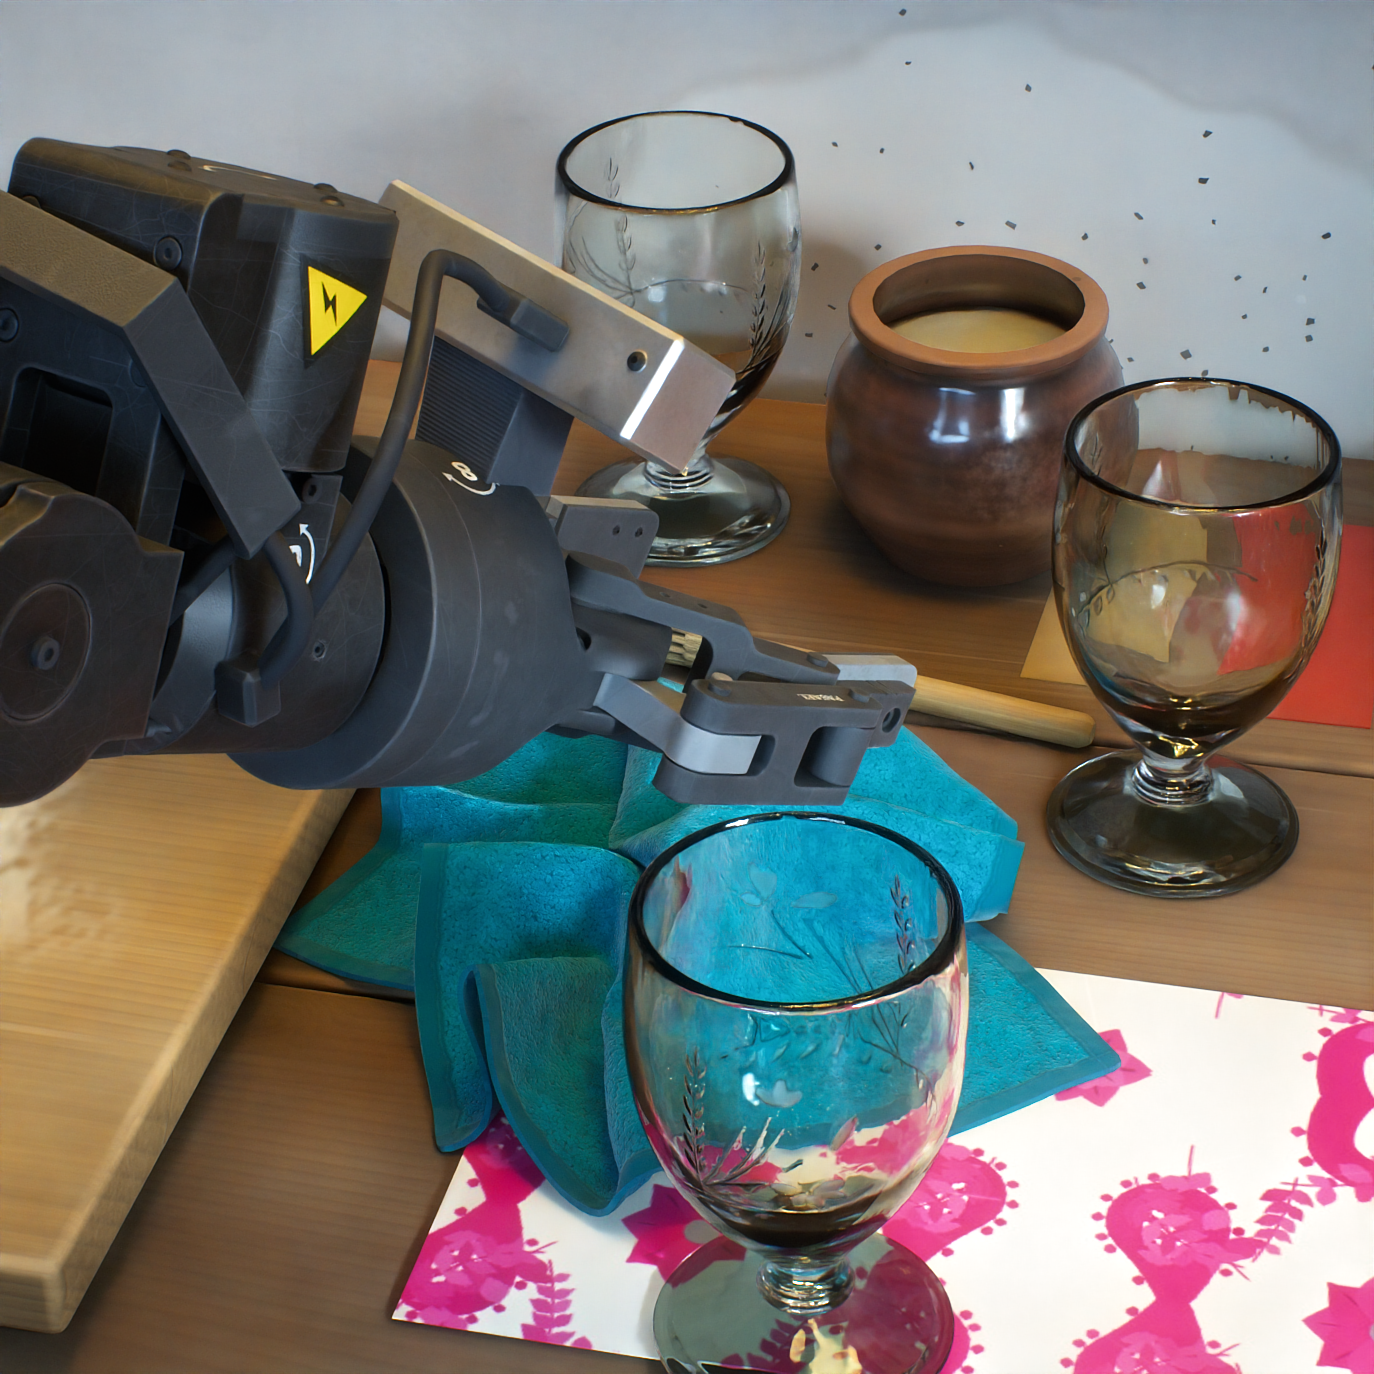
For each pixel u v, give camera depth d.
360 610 0.735
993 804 1.081
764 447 1.280
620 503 0.903
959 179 1.298
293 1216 0.951
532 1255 0.934
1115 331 1.317
